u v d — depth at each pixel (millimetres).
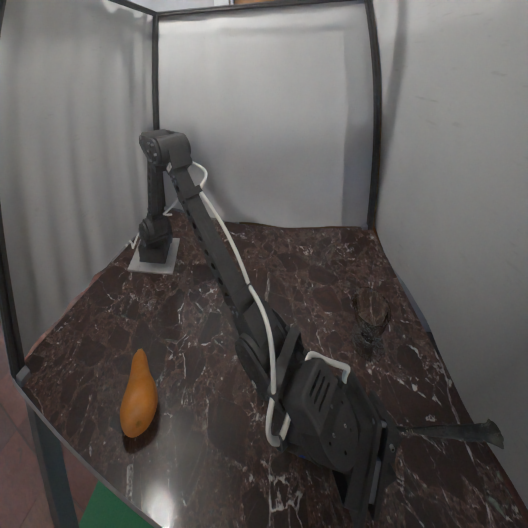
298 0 742
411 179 366
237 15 820
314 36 731
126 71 689
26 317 174
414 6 421
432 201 280
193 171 729
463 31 257
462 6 258
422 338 166
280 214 605
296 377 100
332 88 677
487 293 118
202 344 216
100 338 201
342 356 175
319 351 190
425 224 280
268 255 460
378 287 288
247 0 993
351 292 294
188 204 305
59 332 193
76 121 457
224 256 240
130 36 735
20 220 243
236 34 806
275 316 168
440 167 282
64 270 279
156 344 209
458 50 270
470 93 234
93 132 496
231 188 676
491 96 193
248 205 652
